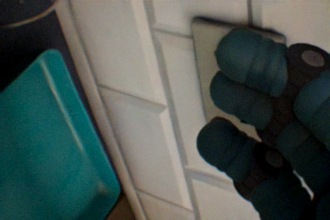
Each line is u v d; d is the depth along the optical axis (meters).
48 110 0.494
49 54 0.458
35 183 0.495
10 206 0.464
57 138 0.517
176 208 0.651
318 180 0.097
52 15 0.473
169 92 0.482
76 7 0.461
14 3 0.422
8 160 0.451
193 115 0.485
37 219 0.508
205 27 0.385
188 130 0.507
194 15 0.395
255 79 0.094
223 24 0.383
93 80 0.537
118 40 0.463
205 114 0.460
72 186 0.559
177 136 0.531
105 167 0.585
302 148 0.100
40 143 0.492
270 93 0.097
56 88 0.494
